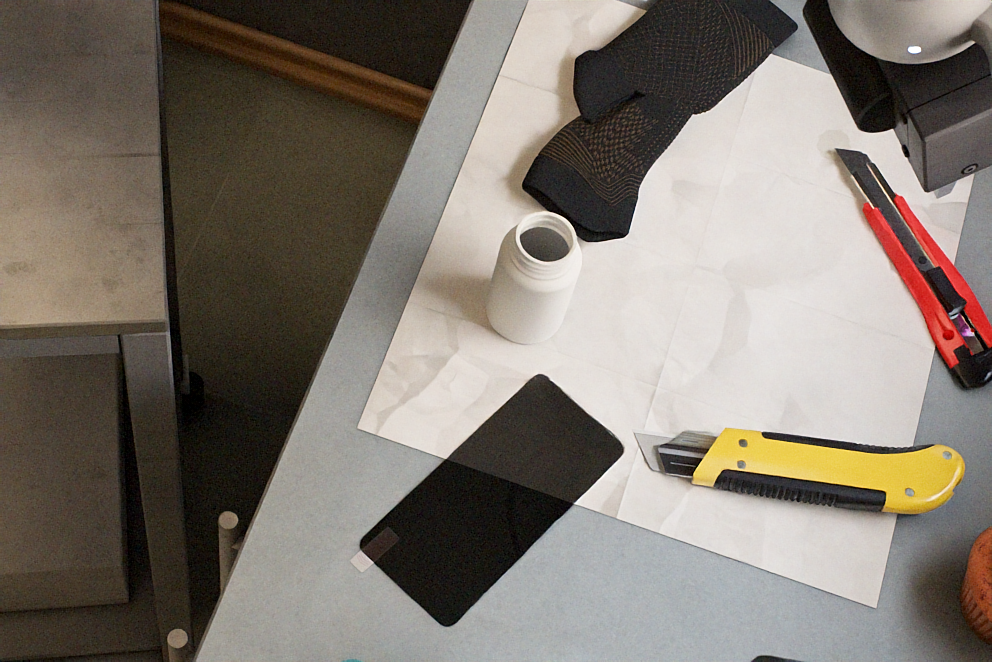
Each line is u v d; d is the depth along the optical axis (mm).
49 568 1495
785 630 991
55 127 1052
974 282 1116
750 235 1105
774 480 1009
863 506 1012
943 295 1093
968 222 1136
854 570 1013
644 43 1143
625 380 1046
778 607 997
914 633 1003
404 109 2121
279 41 2091
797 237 1110
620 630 976
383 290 1048
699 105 1128
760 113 1149
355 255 2044
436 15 1970
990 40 703
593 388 1040
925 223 1130
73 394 1569
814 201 1124
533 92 1128
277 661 939
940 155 752
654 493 1016
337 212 2066
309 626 950
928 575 1020
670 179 1115
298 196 2067
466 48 1137
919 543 1028
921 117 735
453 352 1036
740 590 998
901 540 1027
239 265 2015
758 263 1097
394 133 2127
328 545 972
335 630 951
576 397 1036
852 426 1055
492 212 1083
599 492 1011
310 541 971
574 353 1048
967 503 1045
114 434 1558
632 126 1110
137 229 1030
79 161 1044
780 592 1001
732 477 1009
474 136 1106
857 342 1082
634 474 1019
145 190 1042
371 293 1046
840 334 1083
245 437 1922
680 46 1146
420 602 965
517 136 1111
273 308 1997
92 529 1516
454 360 1034
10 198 1026
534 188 1078
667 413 1040
